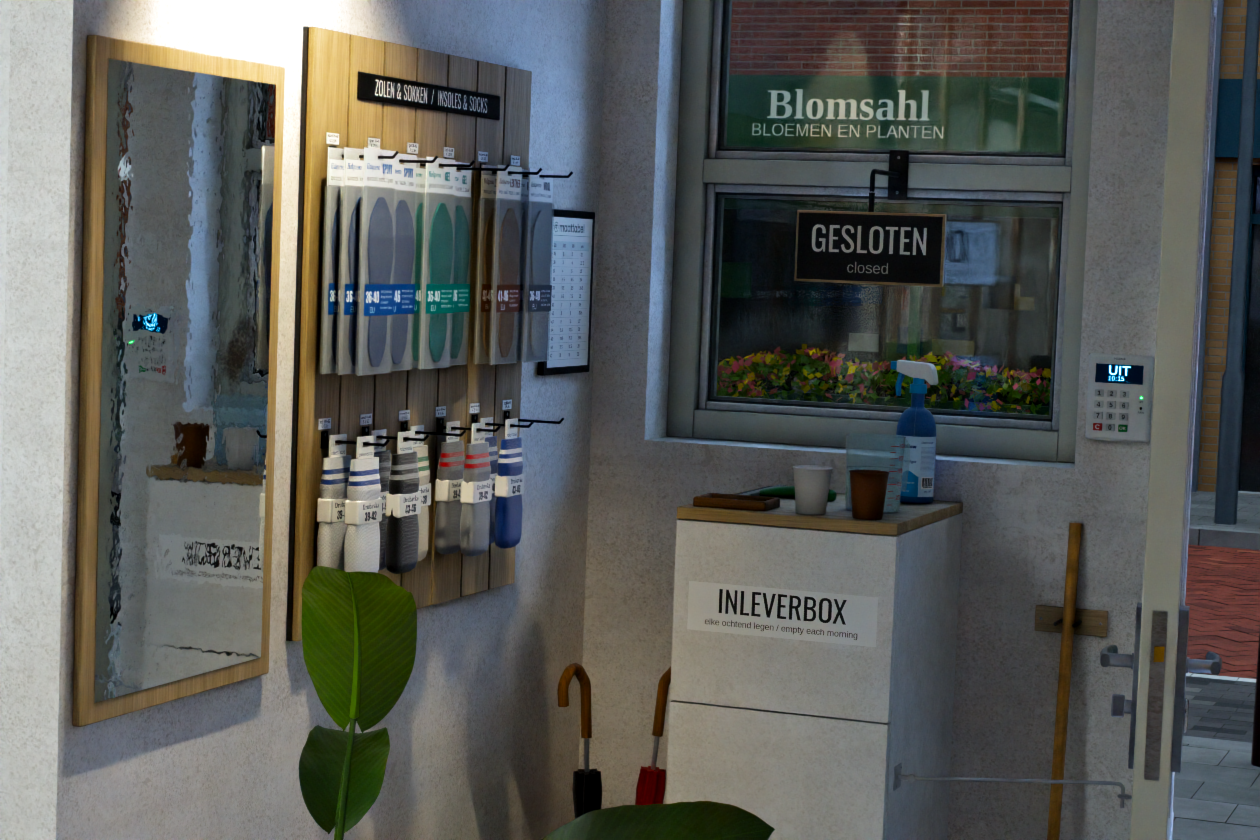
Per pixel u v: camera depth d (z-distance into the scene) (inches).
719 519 177.66
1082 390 186.82
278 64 150.89
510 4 182.02
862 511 174.50
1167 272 147.48
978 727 191.19
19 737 134.18
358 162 154.99
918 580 179.19
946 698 189.46
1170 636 148.76
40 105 131.52
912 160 196.62
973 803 191.66
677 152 202.99
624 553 201.30
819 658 175.44
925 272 187.94
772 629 176.60
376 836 169.83
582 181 196.92
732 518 177.29
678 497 199.30
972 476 190.30
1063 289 192.74
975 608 190.77
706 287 203.59
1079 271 191.34
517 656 190.61
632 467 200.63
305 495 155.70
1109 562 186.76
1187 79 146.52
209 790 148.51
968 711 191.41
